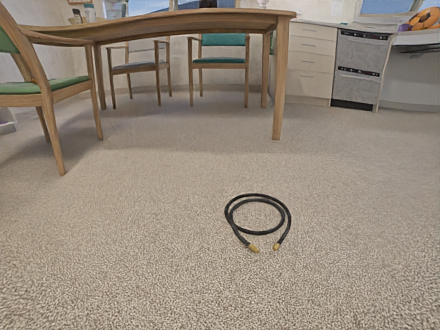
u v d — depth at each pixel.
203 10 0.997
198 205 0.817
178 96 2.593
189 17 1.065
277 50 1.110
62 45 1.424
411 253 0.560
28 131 1.683
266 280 0.534
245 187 0.921
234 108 2.051
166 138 1.397
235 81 2.769
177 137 1.410
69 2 2.319
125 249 0.615
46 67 2.244
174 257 0.603
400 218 0.701
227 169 1.052
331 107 2.265
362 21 2.217
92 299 0.451
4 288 0.471
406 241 0.602
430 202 0.778
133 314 0.432
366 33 1.828
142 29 1.474
